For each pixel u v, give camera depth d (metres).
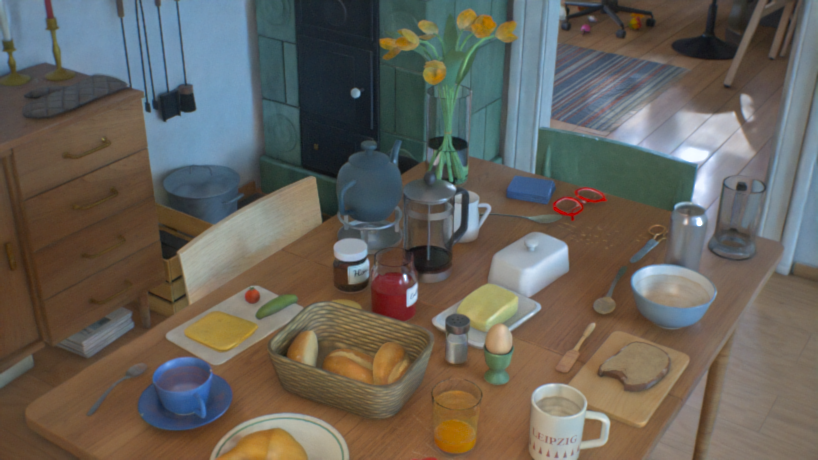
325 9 3.313
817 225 3.239
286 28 3.455
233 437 1.423
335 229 2.030
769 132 4.480
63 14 2.897
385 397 1.448
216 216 3.303
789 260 3.319
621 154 2.200
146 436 1.449
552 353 1.648
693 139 4.395
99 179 2.620
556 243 1.869
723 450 2.547
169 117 3.333
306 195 2.061
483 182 2.240
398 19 3.159
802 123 3.117
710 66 5.302
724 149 4.300
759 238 2.017
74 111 2.518
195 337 1.658
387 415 1.482
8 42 2.650
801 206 3.219
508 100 3.706
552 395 1.424
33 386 2.751
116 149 2.641
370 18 3.218
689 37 5.770
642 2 6.447
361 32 3.267
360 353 1.557
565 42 5.653
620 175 2.223
